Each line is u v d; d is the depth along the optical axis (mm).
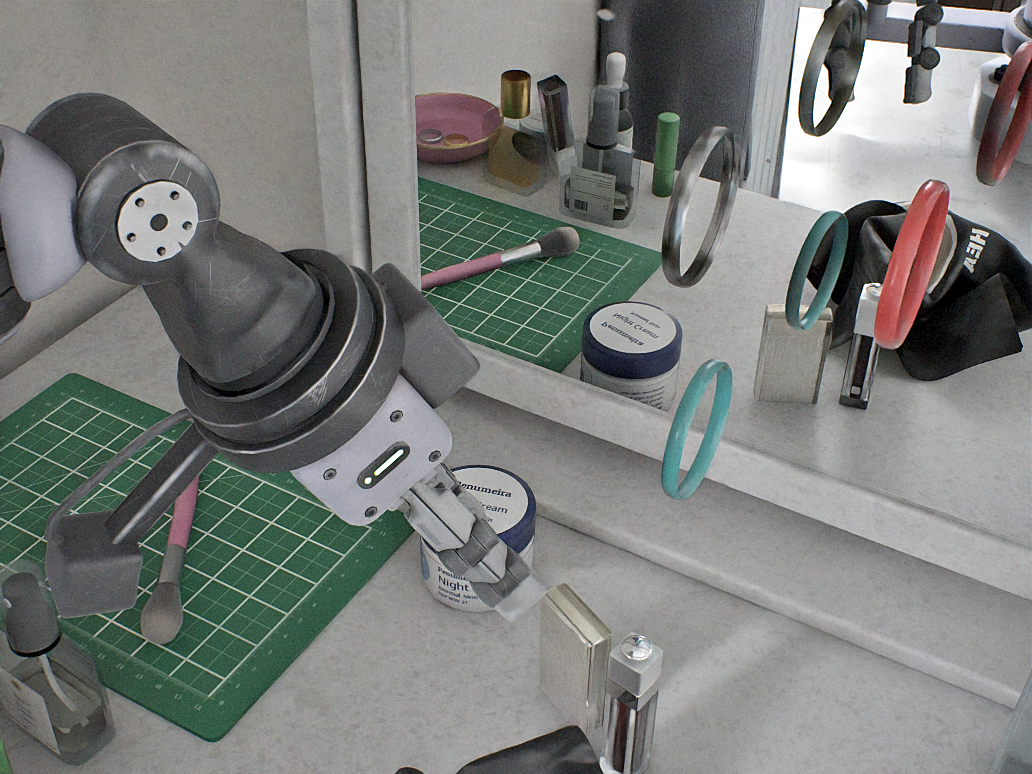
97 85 914
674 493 618
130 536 417
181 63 875
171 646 703
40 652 619
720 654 709
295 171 874
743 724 674
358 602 733
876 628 706
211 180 345
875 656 710
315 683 689
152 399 867
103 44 903
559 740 571
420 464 422
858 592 726
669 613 731
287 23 811
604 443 819
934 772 653
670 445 602
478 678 694
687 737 667
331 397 389
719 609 734
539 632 719
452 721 672
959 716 680
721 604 737
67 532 415
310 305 384
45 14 856
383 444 409
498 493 723
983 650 696
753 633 721
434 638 714
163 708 671
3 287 326
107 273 339
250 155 888
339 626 719
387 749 658
